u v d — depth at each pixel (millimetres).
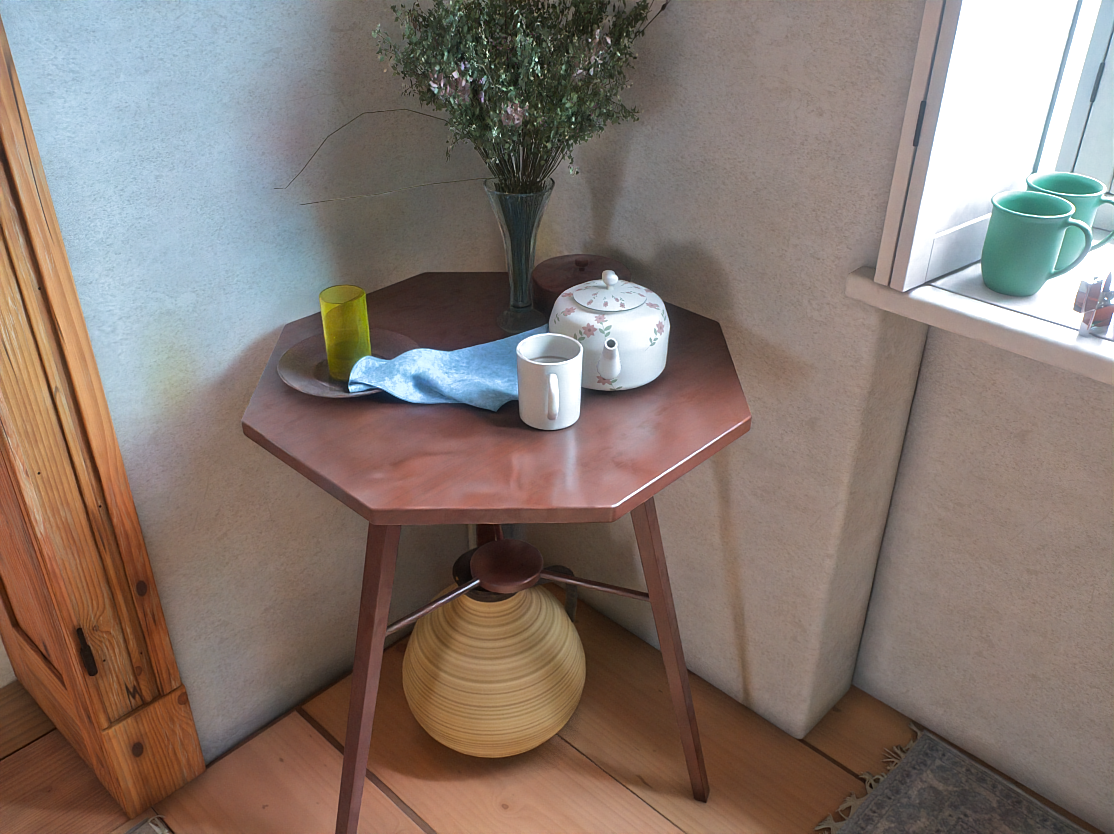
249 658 1733
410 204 1623
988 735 1711
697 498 1719
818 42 1257
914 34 1172
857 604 1725
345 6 1409
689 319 1499
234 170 1377
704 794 1652
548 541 2077
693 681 1887
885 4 1182
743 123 1375
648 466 1173
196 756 1680
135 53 1227
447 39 1211
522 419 1248
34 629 1640
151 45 1237
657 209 1538
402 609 1985
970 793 1677
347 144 1494
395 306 1529
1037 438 1448
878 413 1467
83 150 1224
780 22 1282
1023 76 1212
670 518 1787
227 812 1642
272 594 1717
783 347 1471
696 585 1807
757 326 1490
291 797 1667
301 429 1235
